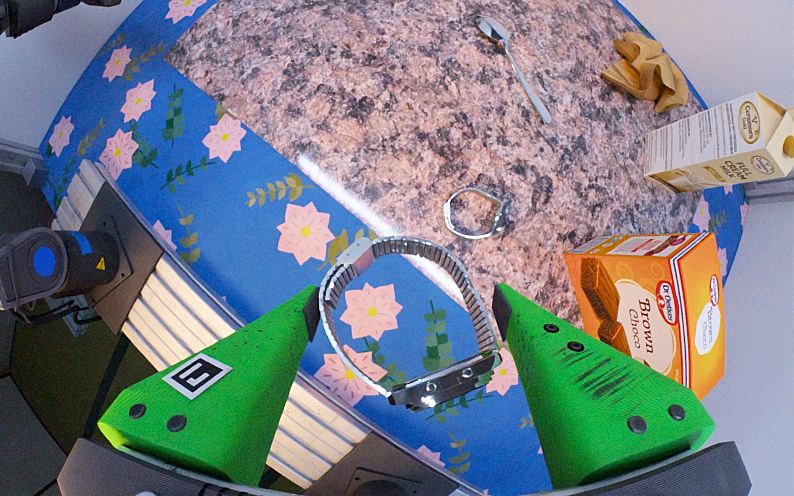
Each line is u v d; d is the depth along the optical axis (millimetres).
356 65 337
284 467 317
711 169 234
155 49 332
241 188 343
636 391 51
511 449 361
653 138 326
